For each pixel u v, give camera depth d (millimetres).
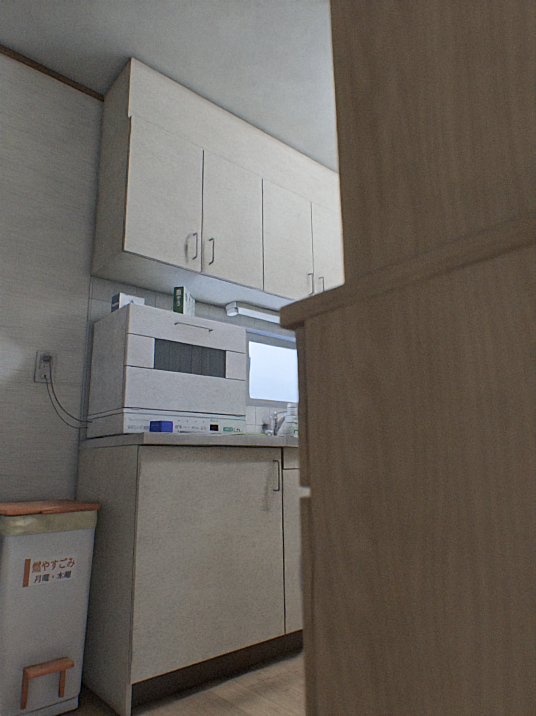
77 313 2136
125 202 2004
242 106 2492
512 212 361
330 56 2193
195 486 1717
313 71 2276
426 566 375
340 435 459
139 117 2150
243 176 2474
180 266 2120
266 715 1458
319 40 2110
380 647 397
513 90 373
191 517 1685
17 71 2149
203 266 2201
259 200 2521
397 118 458
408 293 422
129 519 1593
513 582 327
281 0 1925
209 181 2315
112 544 1665
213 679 1708
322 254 2789
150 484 1606
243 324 2758
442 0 436
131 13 1972
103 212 2187
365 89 495
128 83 2164
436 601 366
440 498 374
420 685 366
